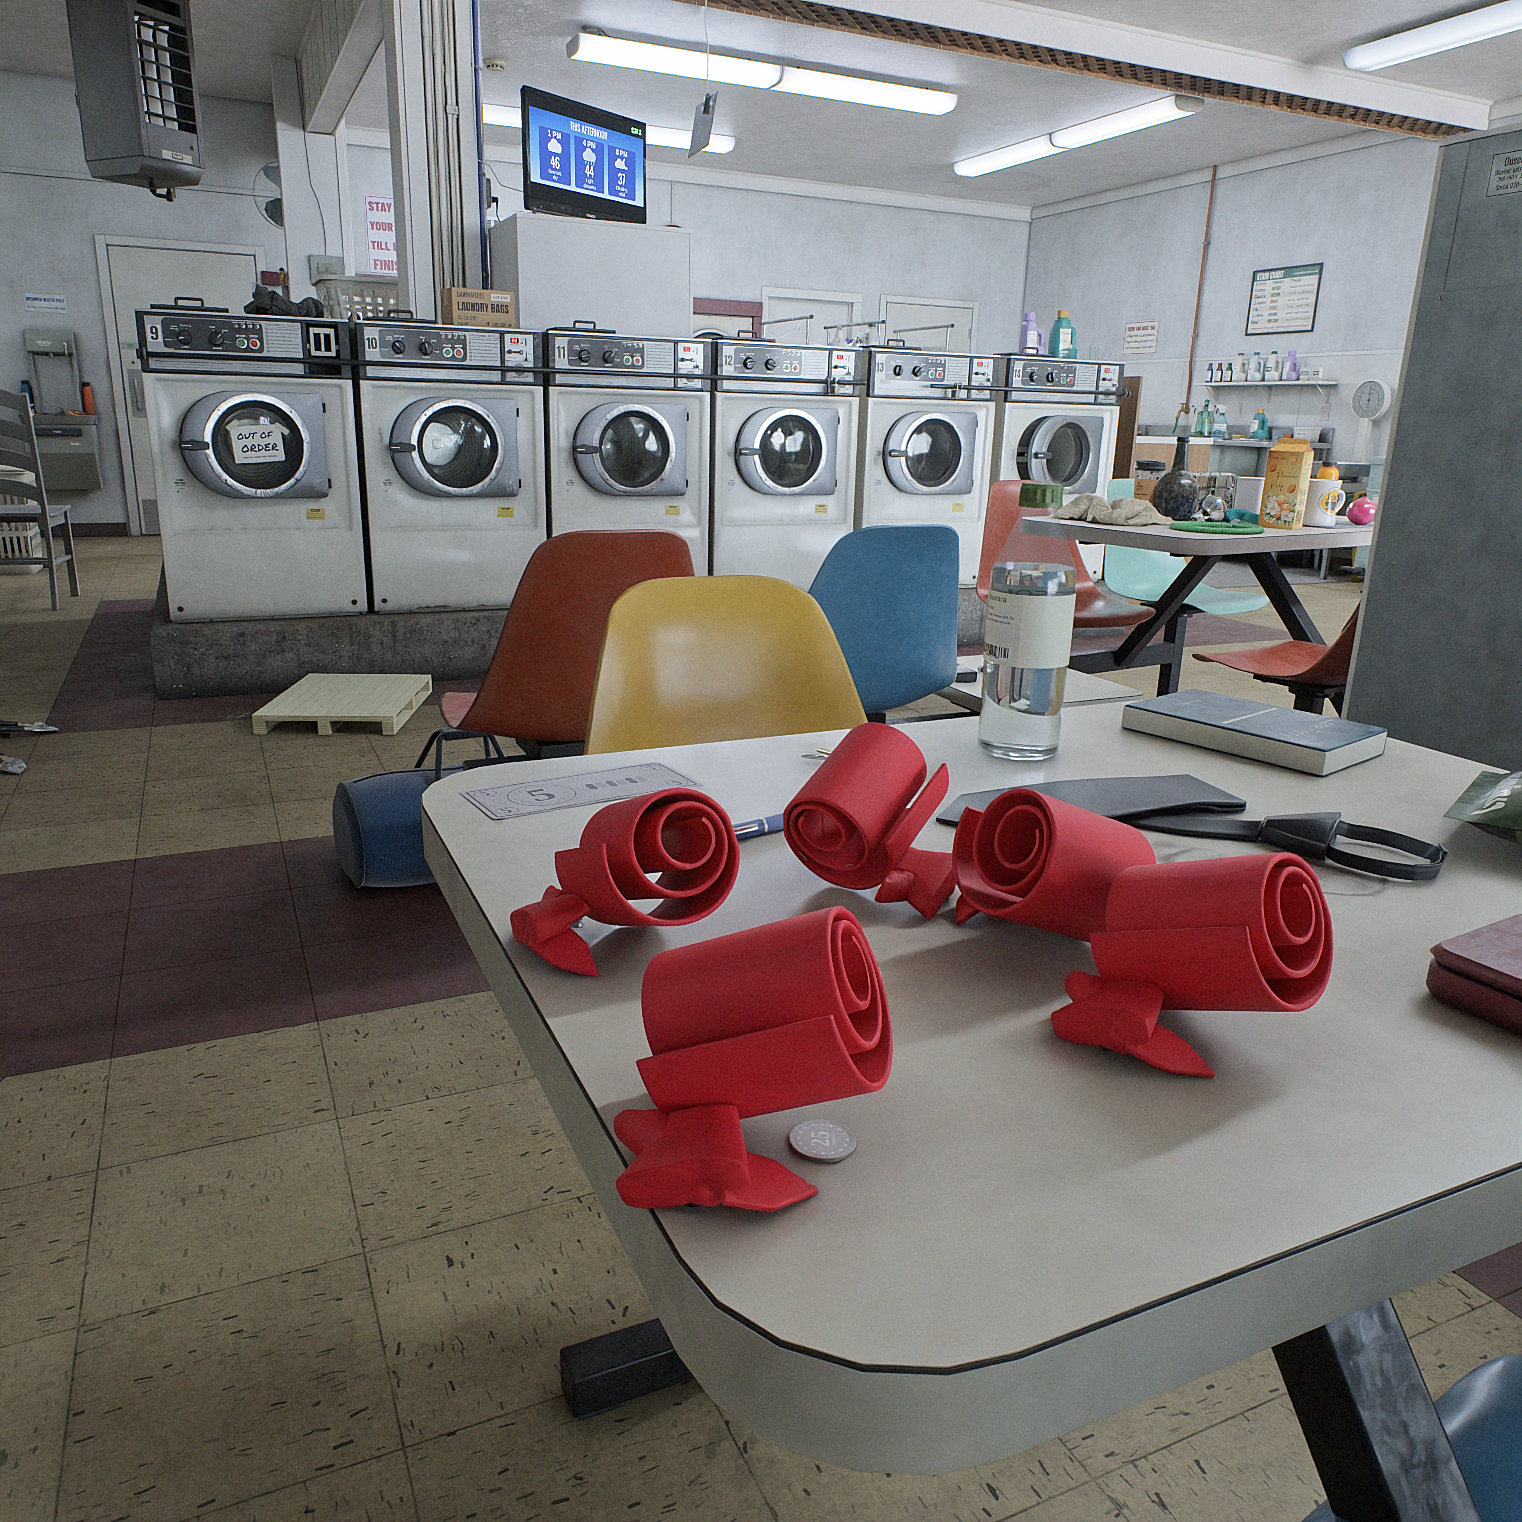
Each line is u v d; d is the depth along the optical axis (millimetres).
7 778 3142
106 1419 1179
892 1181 403
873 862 660
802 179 10151
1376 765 921
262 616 4186
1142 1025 466
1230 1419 1214
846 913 425
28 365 8206
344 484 4192
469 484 4349
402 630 4276
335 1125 1669
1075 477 5495
